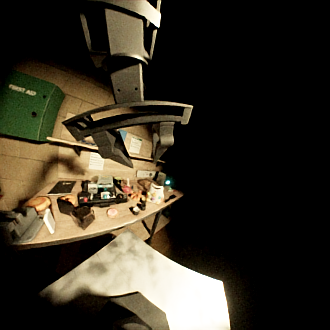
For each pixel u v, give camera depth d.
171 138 0.081
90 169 0.496
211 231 0.821
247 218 0.965
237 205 1.750
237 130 5.269
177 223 1.042
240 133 5.435
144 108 0.788
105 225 0.208
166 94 0.977
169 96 1.038
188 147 2.010
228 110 3.785
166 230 0.857
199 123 2.514
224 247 0.464
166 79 0.877
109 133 0.060
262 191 2.014
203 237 0.717
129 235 0.196
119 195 0.378
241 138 6.102
